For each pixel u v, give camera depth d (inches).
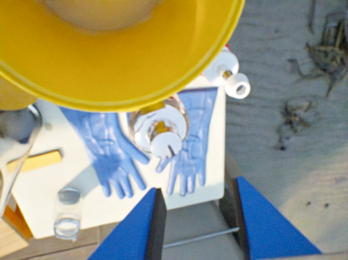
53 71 14.11
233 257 31.02
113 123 24.67
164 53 15.90
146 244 3.63
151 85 14.42
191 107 25.63
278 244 3.03
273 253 2.93
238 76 17.50
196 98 25.21
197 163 28.80
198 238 33.02
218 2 13.65
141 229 3.65
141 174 28.42
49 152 25.02
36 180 26.26
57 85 13.45
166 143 16.03
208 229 34.26
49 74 13.74
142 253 3.42
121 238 3.56
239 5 12.40
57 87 13.34
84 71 15.39
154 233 3.75
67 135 24.70
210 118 26.54
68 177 26.82
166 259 31.48
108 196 28.49
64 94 13.20
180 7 16.96
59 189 27.27
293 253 2.88
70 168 26.38
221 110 26.70
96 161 26.21
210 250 31.95
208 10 14.37
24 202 27.17
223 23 13.11
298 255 2.85
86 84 14.50
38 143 24.50
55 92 12.98
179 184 30.10
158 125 16.44
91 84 14.61
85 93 13.87
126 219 3.89
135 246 3.39
